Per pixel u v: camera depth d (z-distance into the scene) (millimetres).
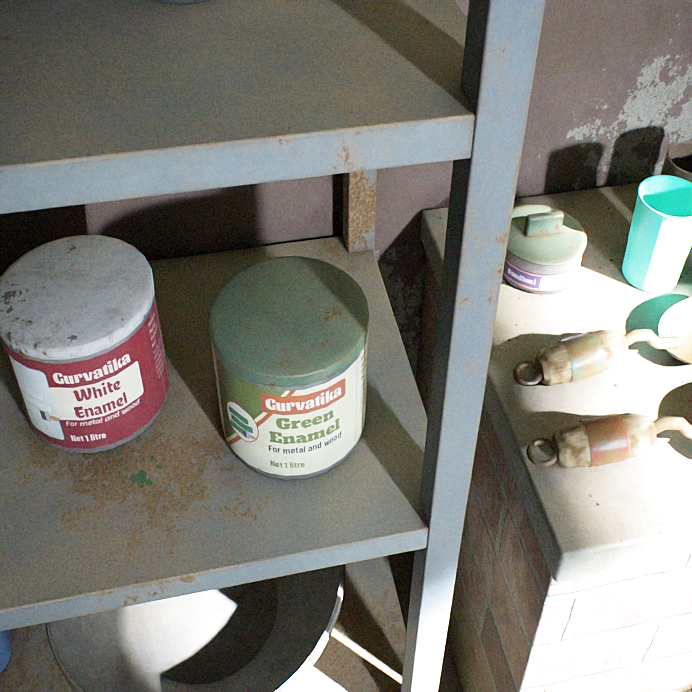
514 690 947
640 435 771
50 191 481
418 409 869
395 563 1334
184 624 1114
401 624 1131
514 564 895
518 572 885
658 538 748
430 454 729
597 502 770
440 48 568
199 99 518
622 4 956
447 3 615
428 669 939
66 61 548
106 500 788
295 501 790
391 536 767
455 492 743
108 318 760
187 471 812
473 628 1092
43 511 779
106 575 735
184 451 828
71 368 752
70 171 476
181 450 829
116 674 1021
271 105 514
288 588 1133
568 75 998
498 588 962
